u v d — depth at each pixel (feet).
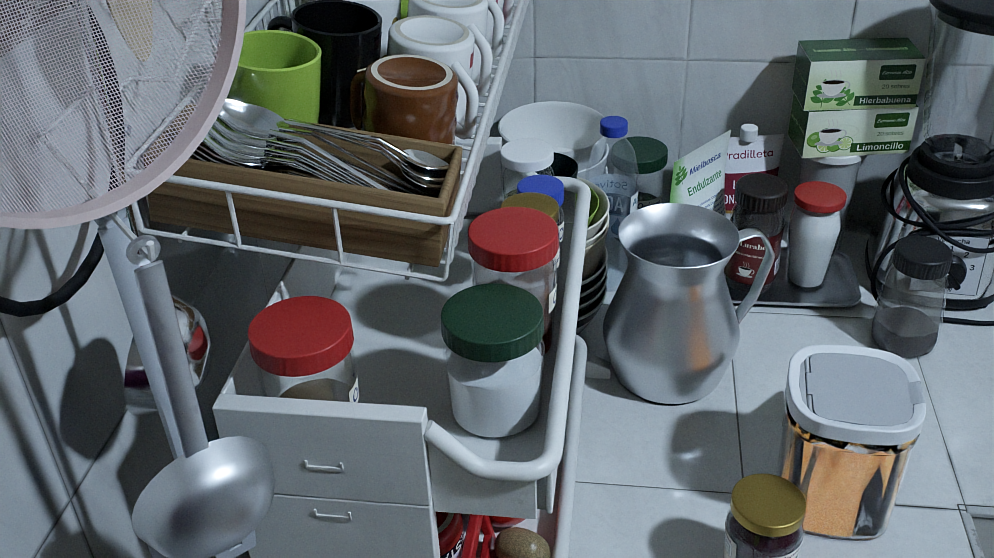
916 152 4.107
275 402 2.339
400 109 2.703
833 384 3.088
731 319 3.646
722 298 3.583
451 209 2.672
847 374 3.123
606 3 4.273
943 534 3.218
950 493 3.356
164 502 2.029
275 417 2.321
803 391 3.068
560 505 3.114
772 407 3.725
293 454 2.382
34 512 2.254
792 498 2.930
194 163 2.503
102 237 1.886
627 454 3.555
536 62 4.466
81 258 2.399
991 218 3.915
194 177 2.525
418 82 2.745
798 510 2.892
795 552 2.938
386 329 3.045
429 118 2.730
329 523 2.503
